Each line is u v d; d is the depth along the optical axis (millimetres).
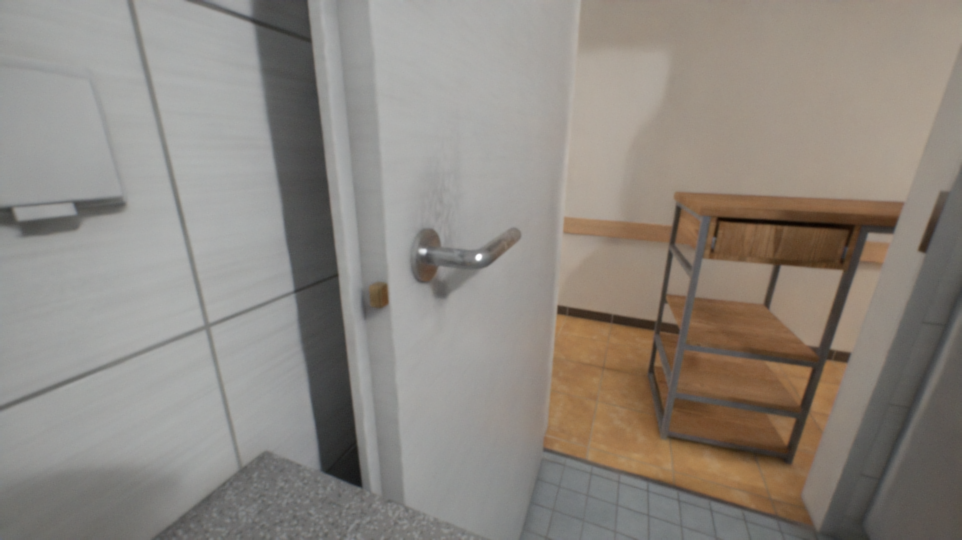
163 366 288
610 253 2489
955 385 887
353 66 267
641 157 2263
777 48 1902
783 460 1470
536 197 805
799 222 1443
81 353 243
